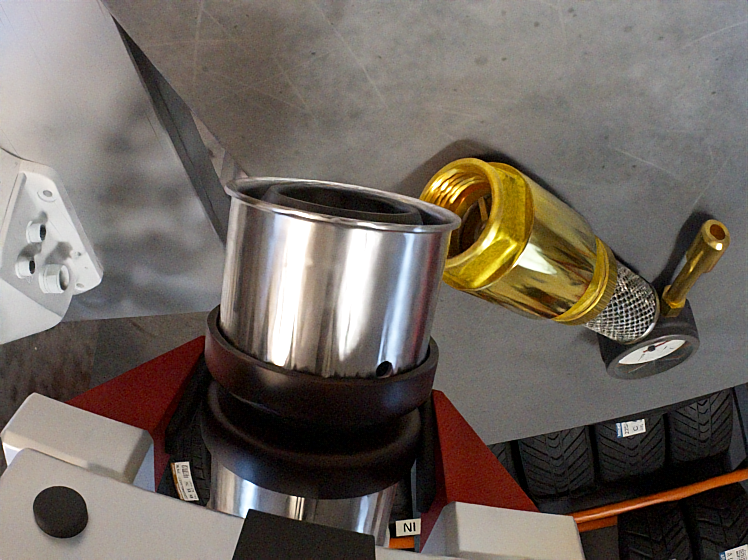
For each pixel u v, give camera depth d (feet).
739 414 4.885
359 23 0.527
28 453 0.182
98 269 1.596
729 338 1.185
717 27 0.501
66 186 1.306
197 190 1.381
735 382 1.460
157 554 0.164
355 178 0.720
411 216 0.284
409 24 0.529
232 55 0.550
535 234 0.607
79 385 5.651
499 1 0.504
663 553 4.352
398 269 0.261
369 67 0.574
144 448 0.241
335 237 0.248
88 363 5.890
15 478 0.170
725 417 4.925
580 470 5.442
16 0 0.841
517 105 0.620
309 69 0.573
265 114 0.623
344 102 0.614
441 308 1.001
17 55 0.951
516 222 0.605
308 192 0.326
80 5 0.885
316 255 0.251
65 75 1.020
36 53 0.958
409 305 0.272
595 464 6.957
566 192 0.749
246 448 0.277
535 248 0.612
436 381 1.275
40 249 1.339
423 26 0.531
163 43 0.528
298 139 0.659
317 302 0.256
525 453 5.536
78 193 1.332
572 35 0.534
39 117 1.104
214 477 0.317
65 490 0.168
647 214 0.789
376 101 0.615
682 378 1.378
